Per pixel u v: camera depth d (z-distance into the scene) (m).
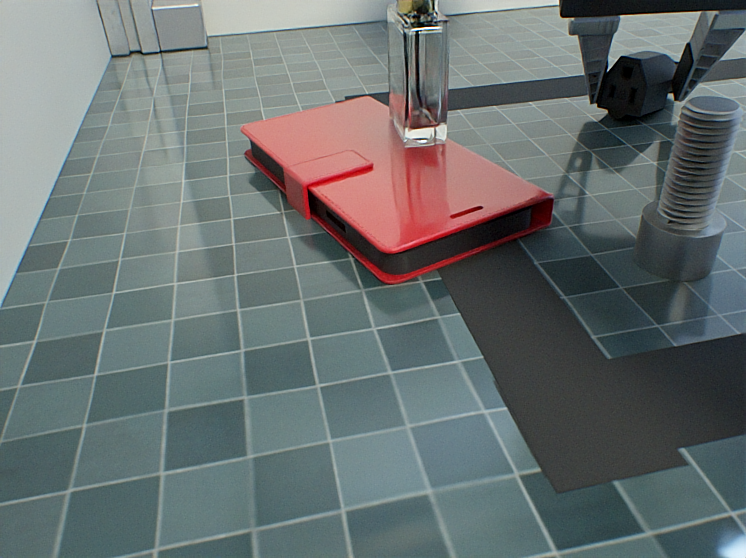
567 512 0.168
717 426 0.190
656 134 0.368
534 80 0.453
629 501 0.170
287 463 0.184
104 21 0.526
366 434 0.192
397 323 0.235
